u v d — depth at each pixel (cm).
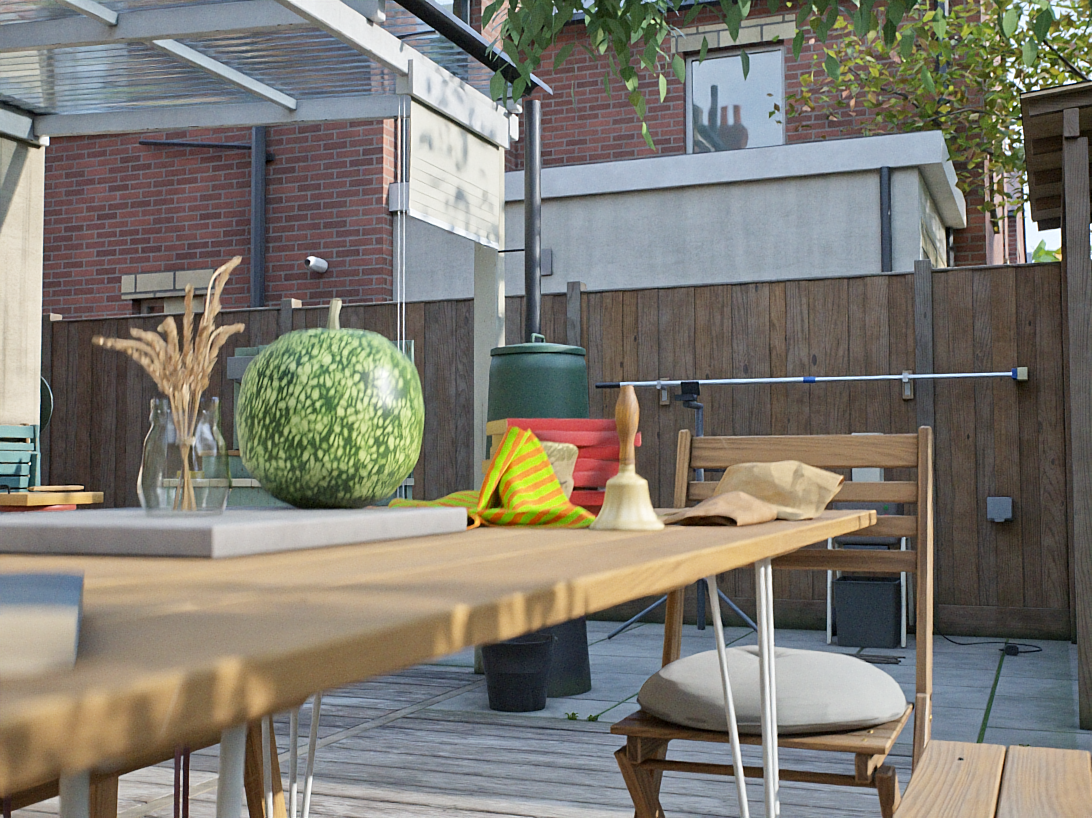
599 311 696.1
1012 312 617.0
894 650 570.2
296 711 193.3
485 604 63.9
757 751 368.4
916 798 139.8
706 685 175.1
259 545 99.6
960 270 626.9
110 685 39.1
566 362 465.3
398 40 433.3
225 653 45.9
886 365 637.7
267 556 98.0
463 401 723.6
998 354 618.4
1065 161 406.1
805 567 208.1
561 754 364.4
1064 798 139.6
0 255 597.7
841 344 646.4
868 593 578.9
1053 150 457.2
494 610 64.8
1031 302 614.6
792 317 656.3
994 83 922.9
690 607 668.2
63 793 48.9
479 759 358.5
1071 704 438.5
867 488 208.8
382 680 494.3
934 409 628.7
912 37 257.3
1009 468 613.9
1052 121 437.5
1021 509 611.5
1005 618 611.0
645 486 140.3
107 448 813.9
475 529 141.9
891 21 255.6
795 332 655.3
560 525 145.3
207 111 575.6
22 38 467.3
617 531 136.2
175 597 66.2
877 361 639.4
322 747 376.3
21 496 501.7
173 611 59.7
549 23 272.0
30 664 41.6
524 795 318.8
